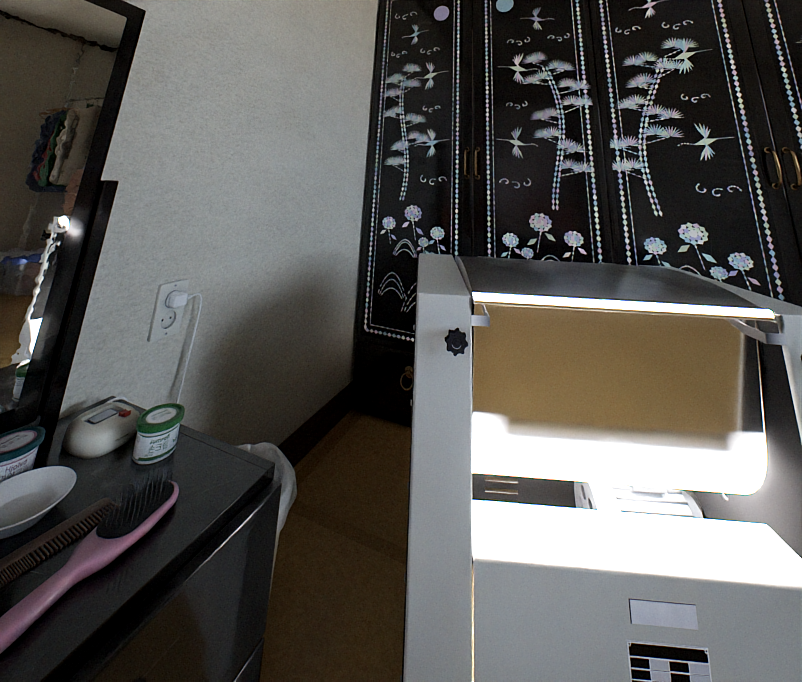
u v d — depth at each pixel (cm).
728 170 127.0
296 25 139.3
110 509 50.1
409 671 57.2
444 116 172.0
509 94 163.2
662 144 136.3
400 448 134.1
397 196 170.1
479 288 75.8
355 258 167.7
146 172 85.6
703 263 122.8
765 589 58.5
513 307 74.6
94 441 59.6
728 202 124.7
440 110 173.6
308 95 143.4
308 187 139.9
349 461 126.6
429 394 67.1
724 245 122.1
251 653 51.6
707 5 143.1
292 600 83.6
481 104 166.8
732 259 120.3
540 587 59.4
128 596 40.0
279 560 92.3
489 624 58.4
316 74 149.0
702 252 123.7
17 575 41.3
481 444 71.6
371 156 180.9
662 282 83.1
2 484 50.7
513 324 74.2
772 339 67.6
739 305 72.7
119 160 80.6
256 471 58.0
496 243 148.7
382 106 186.2
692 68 139.3
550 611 58.6
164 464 58.6
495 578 59.9
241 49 114.0
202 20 101.9
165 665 40.9
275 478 83.1
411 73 185.0
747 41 135.0
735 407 70.6
